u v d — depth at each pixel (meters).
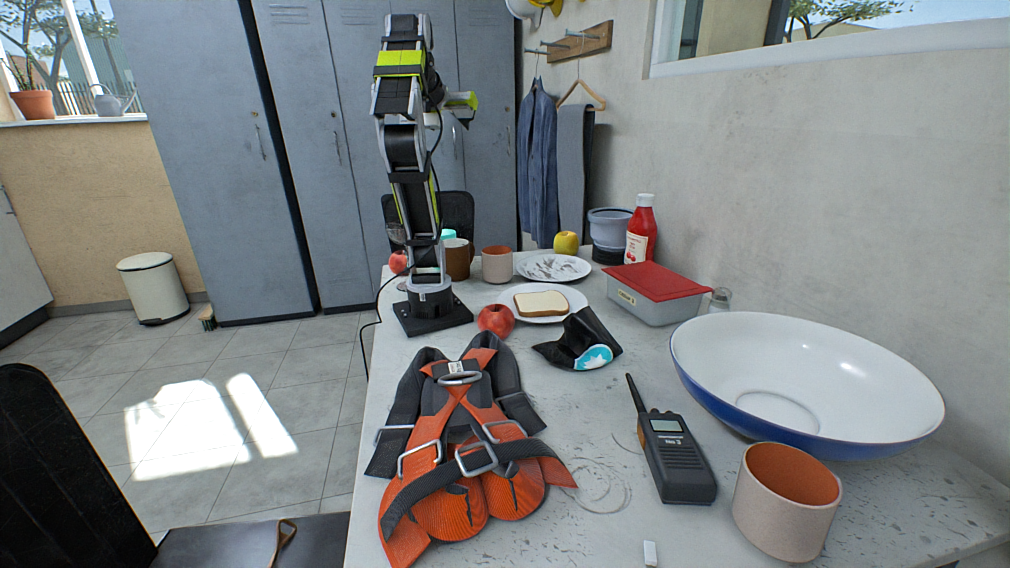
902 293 0.606
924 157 0.563
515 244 2.623
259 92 2.061
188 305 2.685
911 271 0.593
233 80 2.024
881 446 0.437
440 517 0.445
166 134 2.052
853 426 0.556
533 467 0.503
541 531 0.461
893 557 0.428
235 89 2.038
